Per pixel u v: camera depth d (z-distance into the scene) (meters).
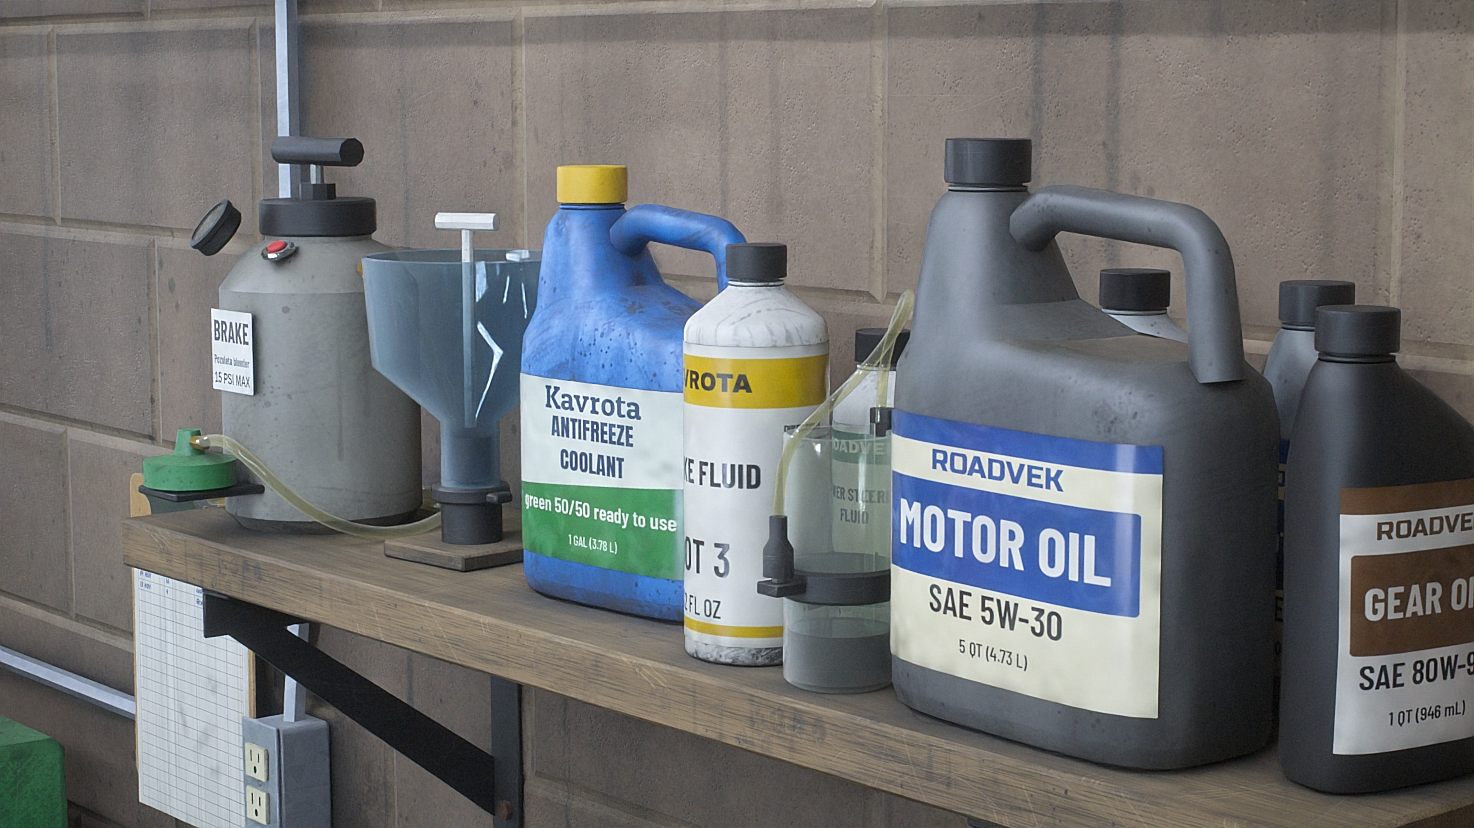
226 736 2.427
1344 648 1.235
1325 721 1.244
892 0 1.723
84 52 2.605
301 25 2.286
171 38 2.467
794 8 1.794
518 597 1.731
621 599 1.664
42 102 2.686
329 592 1.812
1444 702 1.259
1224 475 1.277
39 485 2.766
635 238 1.690
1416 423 1.235
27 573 2.807
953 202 1.392
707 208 1.883
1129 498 1.270
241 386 1.959
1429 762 1.259
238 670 2.400
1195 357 1.279
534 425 1.712
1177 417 1.263
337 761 2.345
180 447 1.941
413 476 2.005
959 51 1.677
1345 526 1.227
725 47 1.853
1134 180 1.574
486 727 2.156
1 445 2.830
